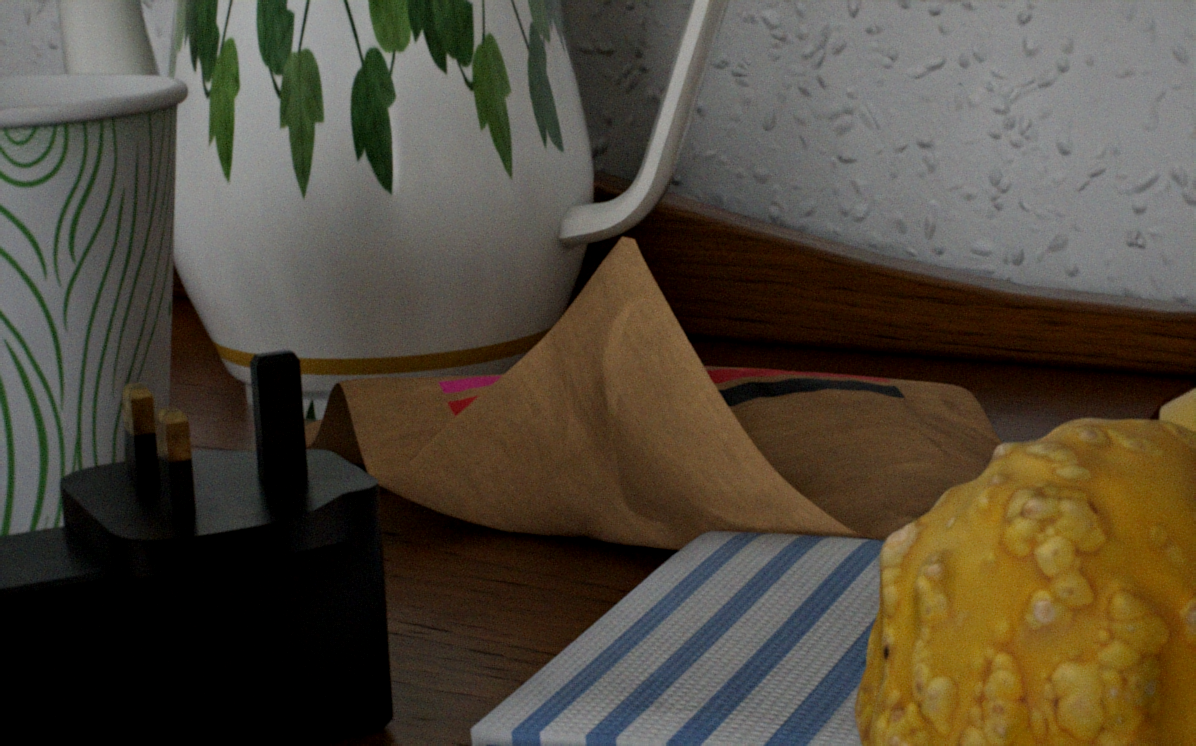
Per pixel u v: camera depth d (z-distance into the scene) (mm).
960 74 709
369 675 407
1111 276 698
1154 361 665
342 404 569
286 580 397
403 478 527
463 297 631
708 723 371
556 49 651
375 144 614
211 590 391
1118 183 691
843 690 384
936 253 725
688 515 493
